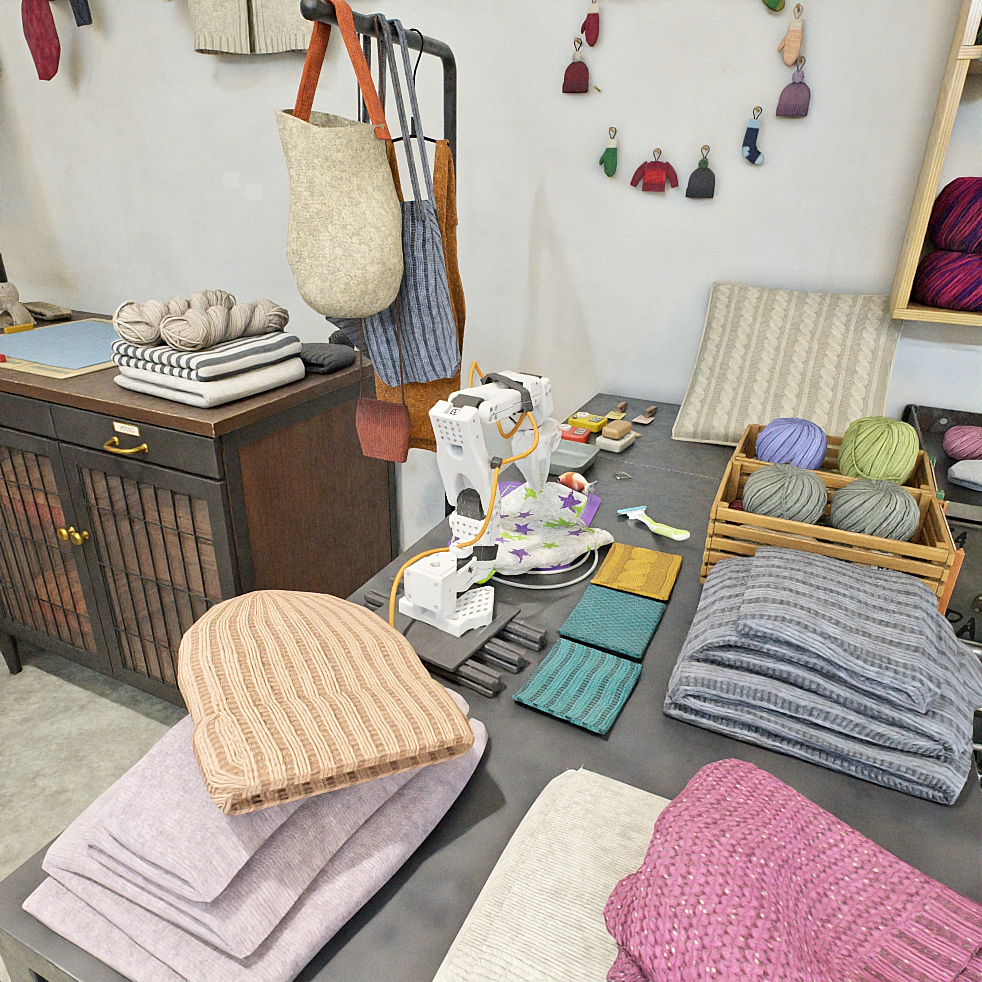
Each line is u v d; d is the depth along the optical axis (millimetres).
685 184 1516
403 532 2215
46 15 1965
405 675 590
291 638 574
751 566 798
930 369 1445
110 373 1701
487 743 667
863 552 839
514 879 459
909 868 444
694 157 1490
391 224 1132
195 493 1497
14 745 1971
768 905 380
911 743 616
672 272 1592
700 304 1591
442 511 2118
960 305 1235
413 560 784
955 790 604
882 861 446
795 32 1323
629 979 365
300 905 481
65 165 2270
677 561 971
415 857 554
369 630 623
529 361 1821
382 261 1131
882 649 628
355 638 606
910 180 1347
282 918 474
